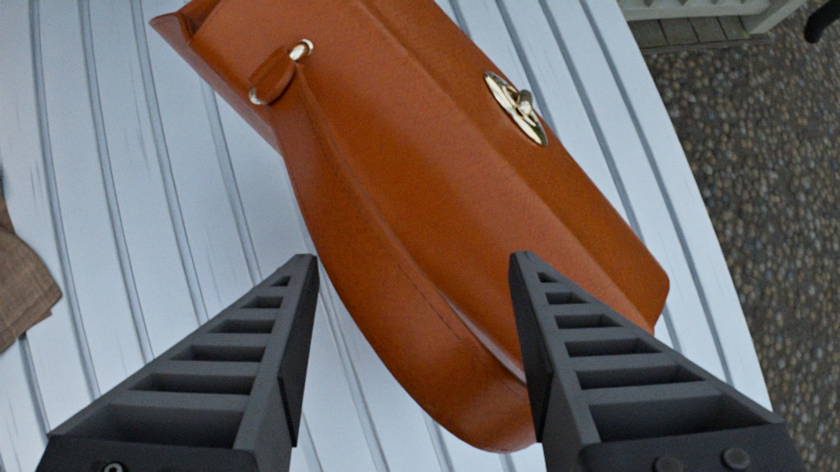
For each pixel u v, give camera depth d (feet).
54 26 1.603
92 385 1.453
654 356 0.343
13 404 1.344
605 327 0.372
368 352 1.631
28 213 1.469
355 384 1.640
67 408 1.385
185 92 1.668
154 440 0.314
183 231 1.616
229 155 1.661
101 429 0.296
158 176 1.593
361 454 1.560
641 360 0.340
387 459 1.574
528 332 0.397
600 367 0.336
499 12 2.013
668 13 5.112
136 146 1.595
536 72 1.989
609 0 2.162
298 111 0.552
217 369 0.331
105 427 0.298
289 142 0.548
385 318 0.418
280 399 0.338
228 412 0.302
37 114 1.539
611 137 2.005
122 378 1.445
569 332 0.368
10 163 1.483
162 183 1.594
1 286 1.390
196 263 1.568
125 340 1.470
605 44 2.105
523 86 1.961
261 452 0.288
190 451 0.270
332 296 1.645
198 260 1.571
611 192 1.951
